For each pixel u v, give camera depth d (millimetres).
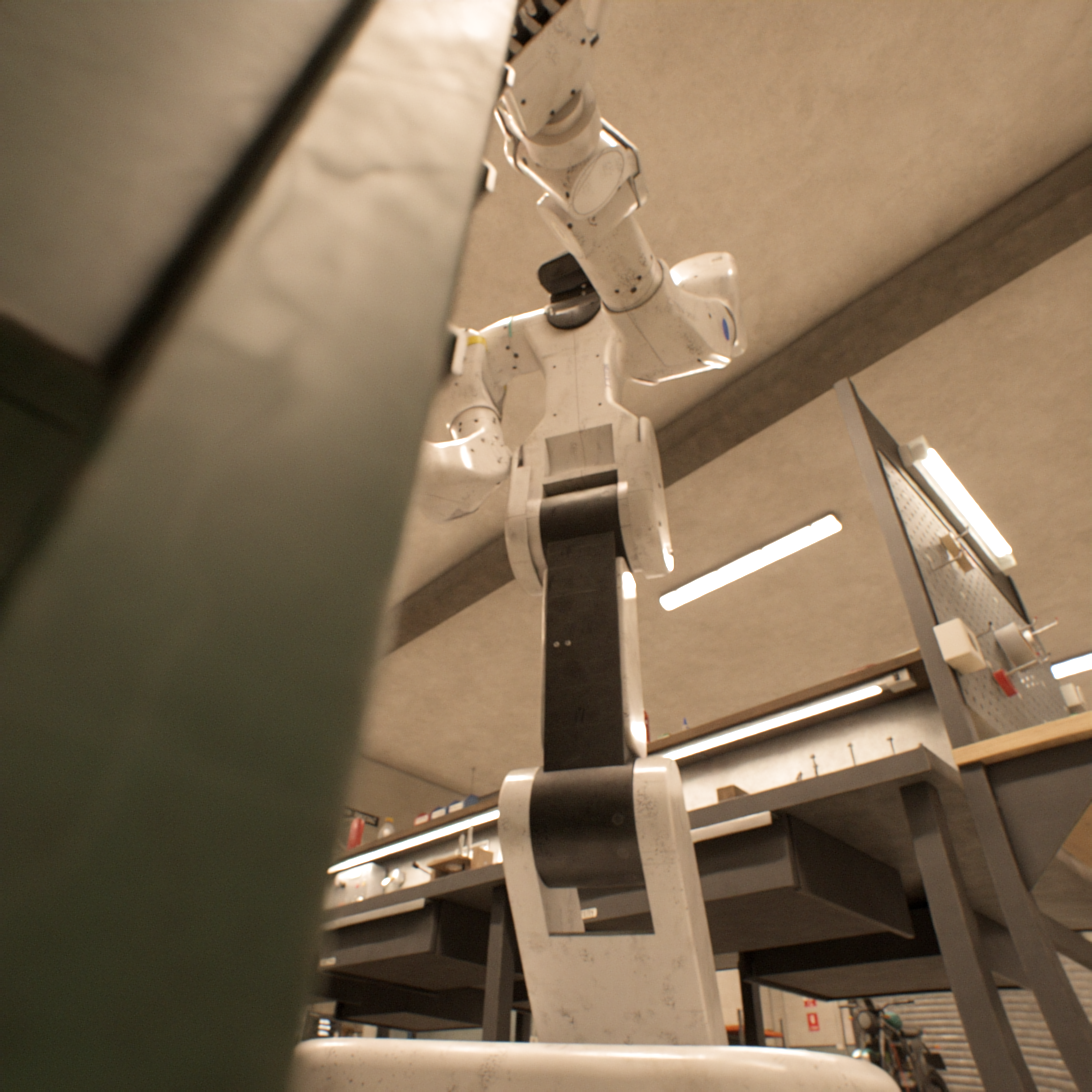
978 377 3607
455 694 6467
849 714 2086
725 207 3025
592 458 1125
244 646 76
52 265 125
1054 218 2792
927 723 1915
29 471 143
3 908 53
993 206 2957
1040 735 1189
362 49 154
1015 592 2455
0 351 120
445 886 2027
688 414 3841
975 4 2478
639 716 907
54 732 61
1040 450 3949
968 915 1164
